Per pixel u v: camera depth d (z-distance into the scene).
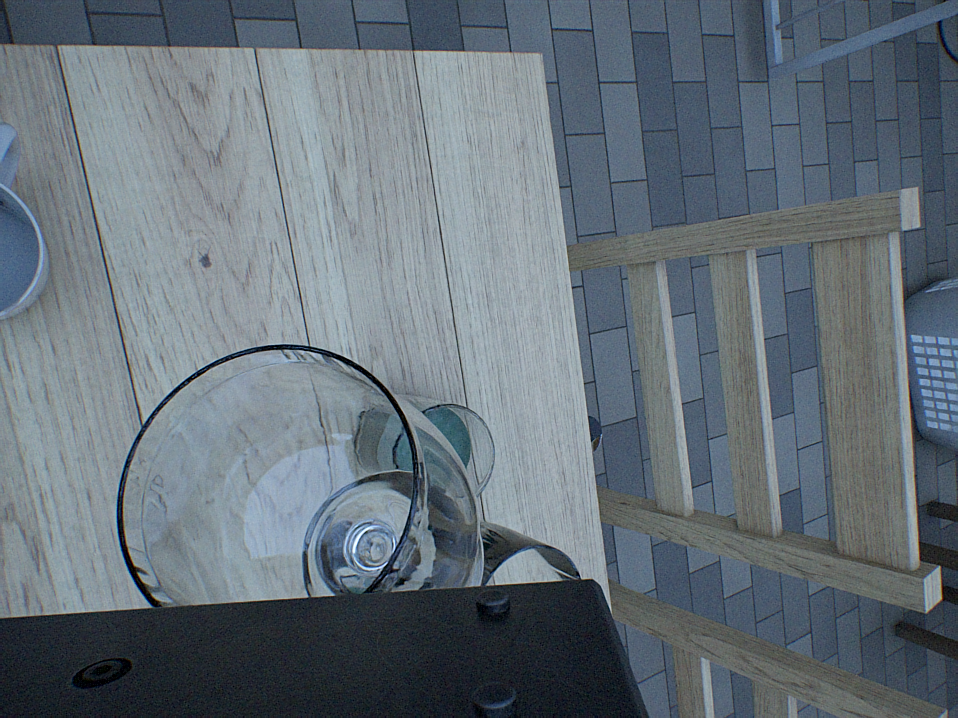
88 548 0.490
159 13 1.121
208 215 0.511
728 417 0.802
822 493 1.982
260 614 0.131
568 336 0.668
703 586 1.786
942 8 1.356
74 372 0.479
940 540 2.282
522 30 1.430
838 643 2.065
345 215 0.559
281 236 0.537
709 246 0.760
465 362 0.618
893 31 1.442
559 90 1.481
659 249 0.815
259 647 0.119
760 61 1.751
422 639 0.118
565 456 0.676
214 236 0.514
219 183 0.513
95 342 0.483
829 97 1.881
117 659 0.117
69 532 0.484
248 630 0.125
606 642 0.113
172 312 0.505
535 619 0.122
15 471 0.467
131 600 0.506
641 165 1.598
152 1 1.115
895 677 2.215
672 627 0.935
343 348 0.566
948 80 2.128
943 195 2.157
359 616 0.128
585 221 1.536
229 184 0.517
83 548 0.489
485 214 0.617
